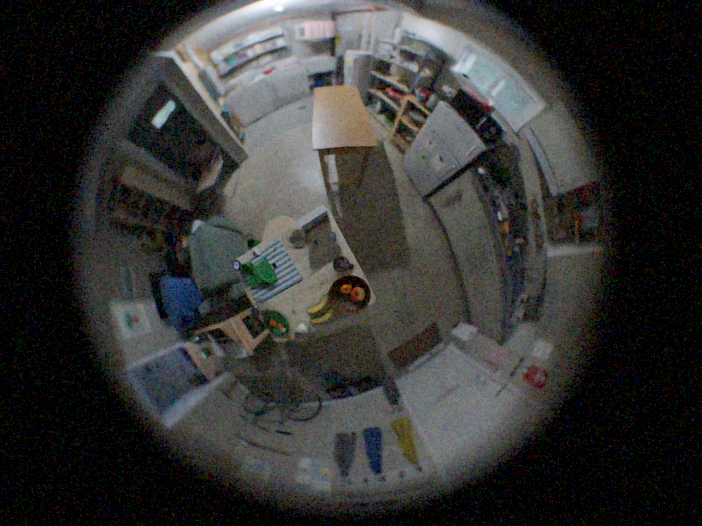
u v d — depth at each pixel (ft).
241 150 4.813
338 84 6.117
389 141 5.602
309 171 5.362
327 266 2.627
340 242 2.674
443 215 4.561
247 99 3.761
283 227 3.613
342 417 2.796
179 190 3.385
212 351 2.061
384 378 4.401
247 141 5.552
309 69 3.652
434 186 4.245
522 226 2.005
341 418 2.728
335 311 2.545
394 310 4.900
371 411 2.849
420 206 5.317
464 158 2.442
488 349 2.343
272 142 5.522
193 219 5.011
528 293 1.637
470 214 3.247
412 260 5.098
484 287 3.348
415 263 5.089
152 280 1.780
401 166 5.483
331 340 4.735
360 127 2.969
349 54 2.183
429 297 4.963
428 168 4.033
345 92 3.185
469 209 3.209
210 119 2.105
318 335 4.747
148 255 1.947
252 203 5.194
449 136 2.440
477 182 2.382
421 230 5.219
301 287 2.577
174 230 3.989
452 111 1.803
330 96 3.138
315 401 4.215
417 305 4.926
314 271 2.612
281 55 2.273
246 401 2.795
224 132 3.228
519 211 2.007
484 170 2.176
